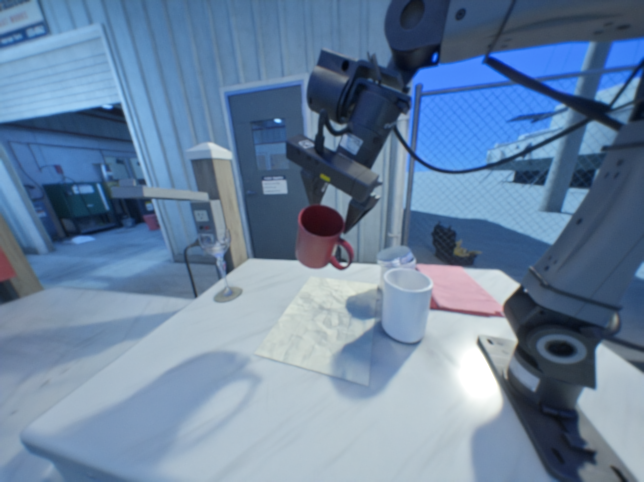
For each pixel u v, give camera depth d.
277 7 1.750
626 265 0.181
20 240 3.598
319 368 0.327
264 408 0.274
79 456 0.239
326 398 0.283
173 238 2.845
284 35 1.797
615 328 0.196
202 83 2.092
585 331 0.203
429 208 6.126
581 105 0.204
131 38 2.087
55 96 2.662
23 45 2.356
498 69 0.224
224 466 0.221
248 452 0.231
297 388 0.298
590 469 0.198
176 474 0.217
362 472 0.212
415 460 0.218
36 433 0.261
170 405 0.284
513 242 3.080
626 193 0.173
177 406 0.283
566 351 0.217
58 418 0.275
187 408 0.279
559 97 0.209
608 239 0.182
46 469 0.387
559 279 0.209
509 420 0.248
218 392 0.298
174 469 0.221
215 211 0.629
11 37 2.352
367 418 0.257
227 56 1.966
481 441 0.230
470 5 0.178
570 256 0.206
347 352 0.353
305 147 0.236
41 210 4.141
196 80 2.100
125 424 0.264
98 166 5.154
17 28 2.300
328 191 2.180
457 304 0.457
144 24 2.009
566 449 0.213
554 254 0.226
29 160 4.271
